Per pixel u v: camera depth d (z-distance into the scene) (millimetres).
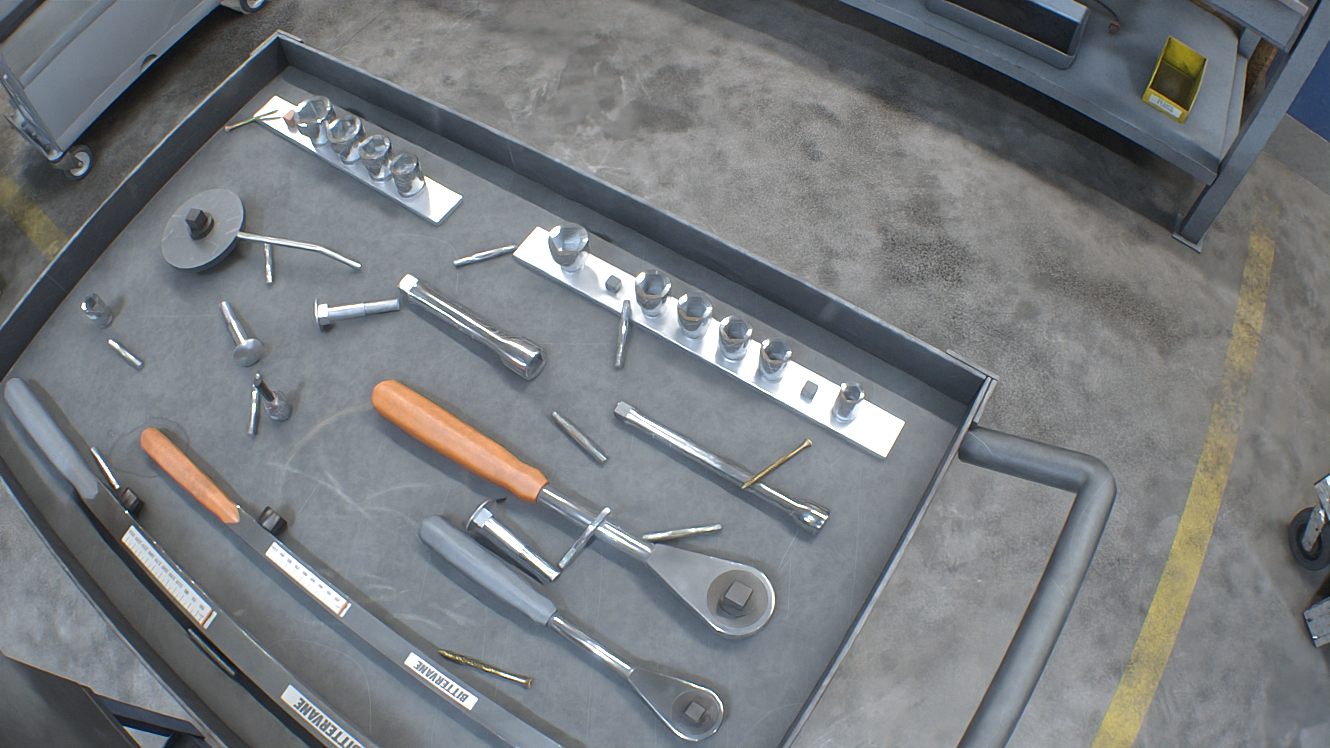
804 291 580
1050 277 1640
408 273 624
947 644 1298
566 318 606
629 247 635
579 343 596
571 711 478
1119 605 1317
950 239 1679
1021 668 417
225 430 561
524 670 489
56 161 1681
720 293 616
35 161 1837
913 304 1604
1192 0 1828
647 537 525
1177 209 1740
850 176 1753
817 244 1668
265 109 707
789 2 2031
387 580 513
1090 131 1845
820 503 542
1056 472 489
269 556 502
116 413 565
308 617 499
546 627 502
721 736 471
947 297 1613
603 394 578
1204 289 1635
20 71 1511
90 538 515
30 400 544
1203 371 1538
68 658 1228
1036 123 1848
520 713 476
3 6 1301
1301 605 1291
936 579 1352
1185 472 1434
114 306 612
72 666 1222
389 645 479
